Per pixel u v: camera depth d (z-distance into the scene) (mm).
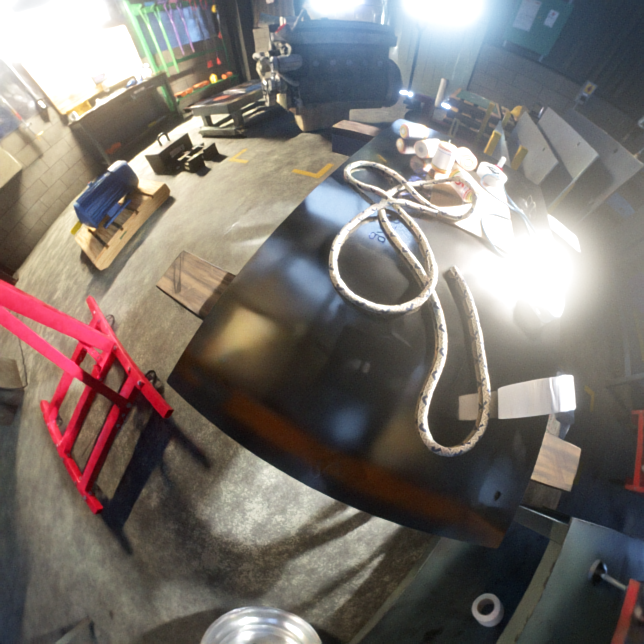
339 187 423
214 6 1281
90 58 846
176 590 498
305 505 734
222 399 281
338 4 1409
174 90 2071
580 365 887
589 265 1195
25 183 1057
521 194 461
